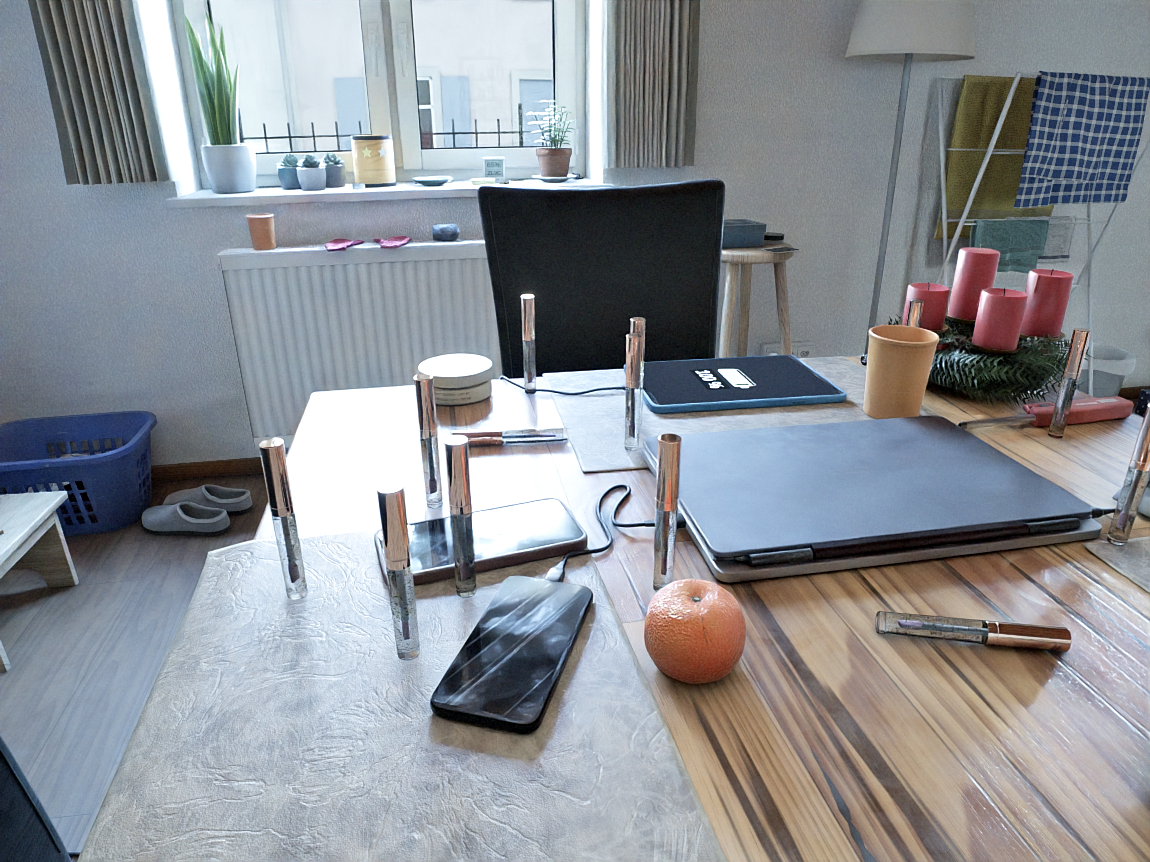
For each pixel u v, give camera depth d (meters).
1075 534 0.581
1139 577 0.537
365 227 2.216
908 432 0.746
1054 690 0.433
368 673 0.453
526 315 0.863
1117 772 0.375
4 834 0.537
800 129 2.347
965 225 2.526
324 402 0.892
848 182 2.445
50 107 1.935
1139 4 2.389
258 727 0.411
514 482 0.694
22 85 1.901
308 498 0.666
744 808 0.363
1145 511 0.618
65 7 1.774
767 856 0.338
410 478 0.703
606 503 0.656
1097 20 2.384
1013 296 0.848
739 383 0.913
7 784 0.549
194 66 2.036
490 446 0.770
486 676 0.437
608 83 2.111
